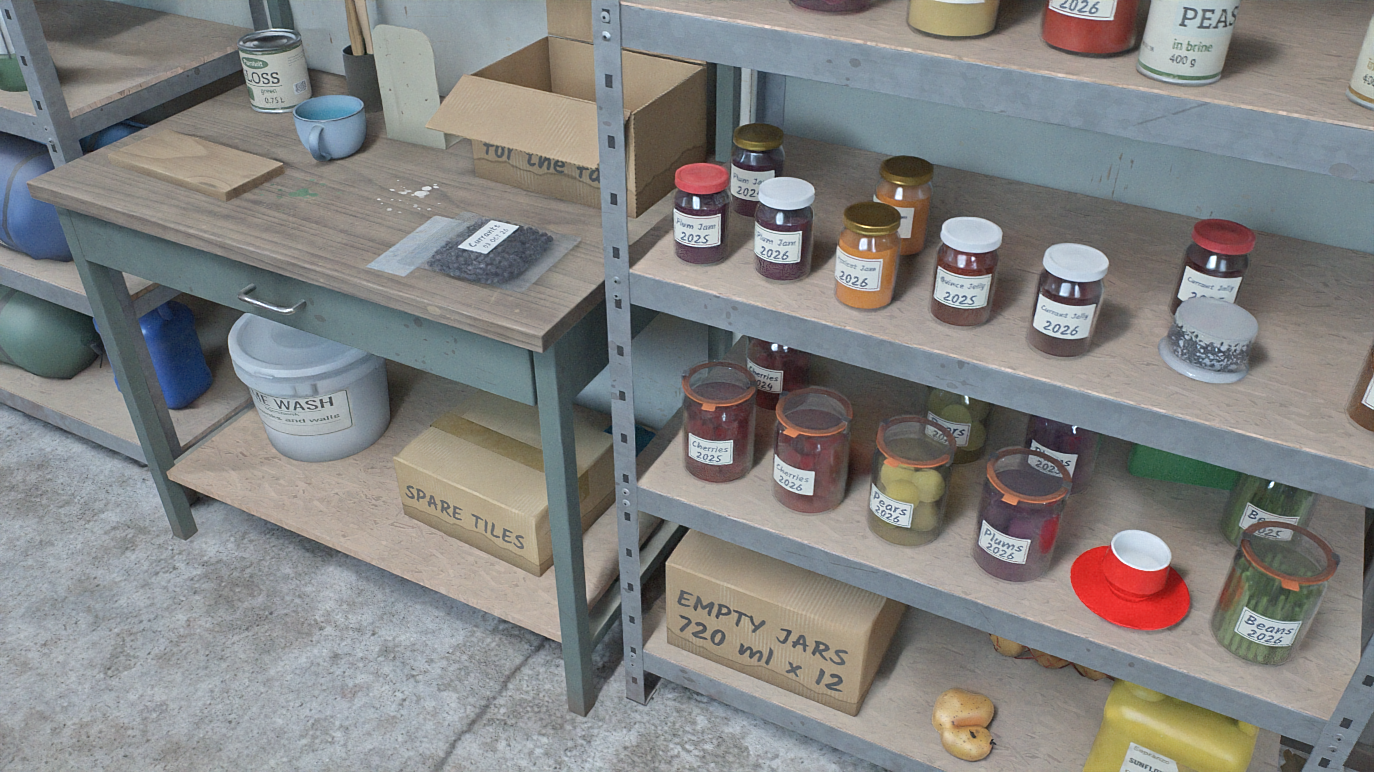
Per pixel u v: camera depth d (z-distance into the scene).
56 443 2.516
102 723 1.899
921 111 1.672
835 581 1.722
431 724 1.902
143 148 1.844
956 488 1.639
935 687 1.793
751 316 1.383
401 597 2.139
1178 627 1.421
